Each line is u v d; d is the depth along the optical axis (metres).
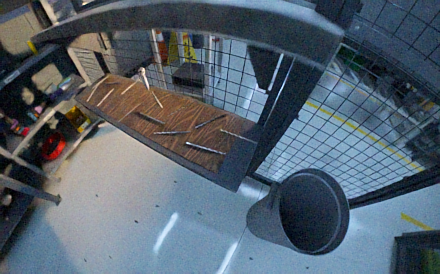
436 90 0.136
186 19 0.094
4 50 0.413
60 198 0.832
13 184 0.464
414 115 0.857
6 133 0.596
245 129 0.533
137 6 0.096
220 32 0.093
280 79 0.375
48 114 0.697
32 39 0.292
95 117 1.157
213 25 0.090
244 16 0.076
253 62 0.167
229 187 0.414
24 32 0.478
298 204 0.693
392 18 0.128
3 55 0.420
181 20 0.096
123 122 0.542
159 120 0.548
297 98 0.391
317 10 0.189
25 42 0.518
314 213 0.566
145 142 0.493
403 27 0.123
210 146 0.487
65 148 0.959
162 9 0.092
